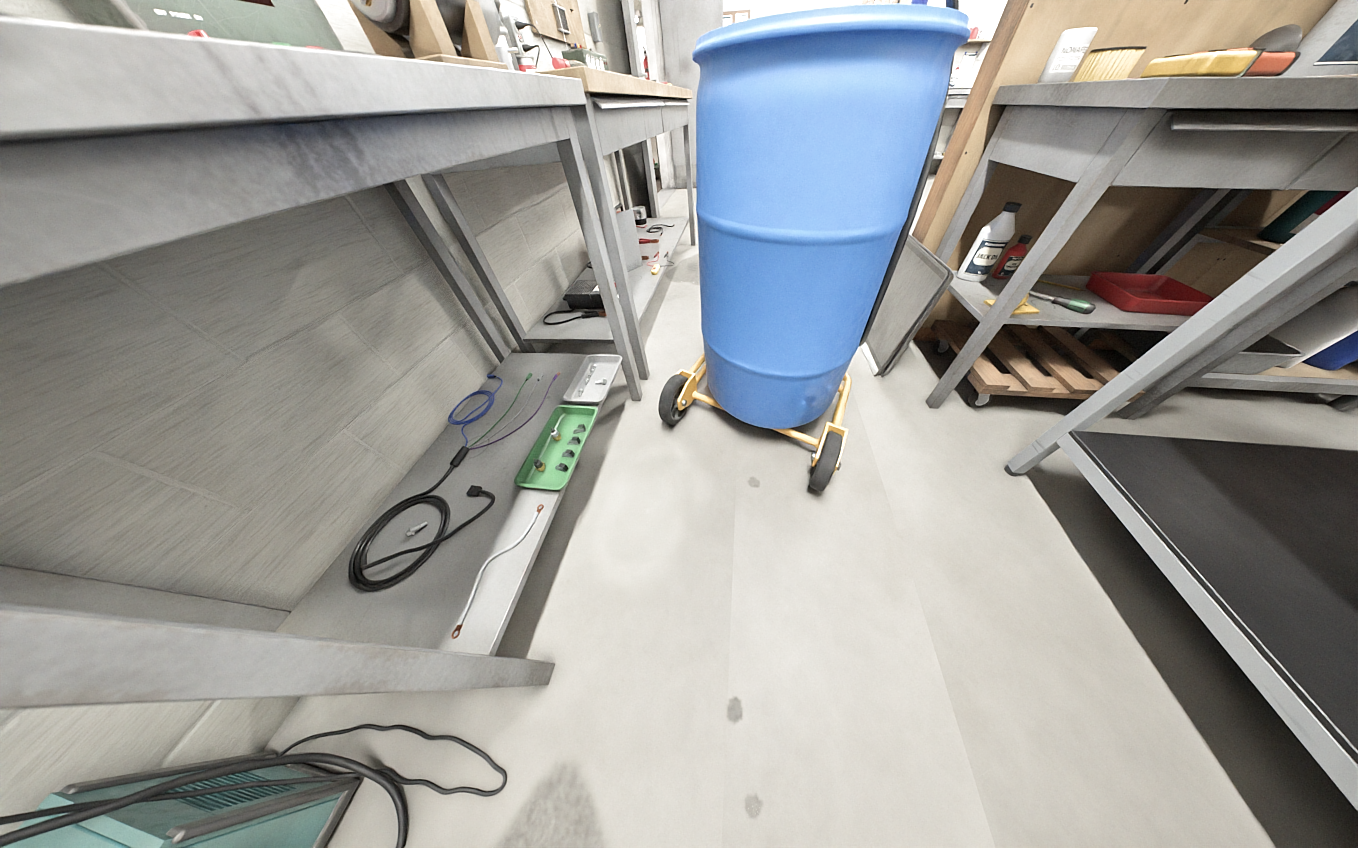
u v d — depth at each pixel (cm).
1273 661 40.5
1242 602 45.4
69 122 12.7
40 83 12.0
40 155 13.1
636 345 114.3
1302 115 45.9
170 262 43.2
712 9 280.9
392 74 25.8
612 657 64.3
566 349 146.4
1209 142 50.2
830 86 38.1
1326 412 98.7
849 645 63.6
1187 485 59.8
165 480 43.9
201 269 46.1
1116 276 92.7
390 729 56.3
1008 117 76.9
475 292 102.1
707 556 78.3
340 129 24.5
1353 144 47.4
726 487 91.7
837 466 81.4
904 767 50.8
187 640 18.1
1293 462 61.9
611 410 116.2
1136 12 64.8
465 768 53.0
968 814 46.6
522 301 126.2
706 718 56.9
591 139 68.8
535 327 123.5
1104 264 104.6
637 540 81.9
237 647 20.2
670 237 193.7
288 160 21.6
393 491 72.3
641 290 141.2
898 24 33.6
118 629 15.7
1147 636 60.4
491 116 40.1
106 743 39.2
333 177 24.3
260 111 18.5
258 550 54.1
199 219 17.9
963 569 72.2
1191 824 43.7
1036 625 63.4
